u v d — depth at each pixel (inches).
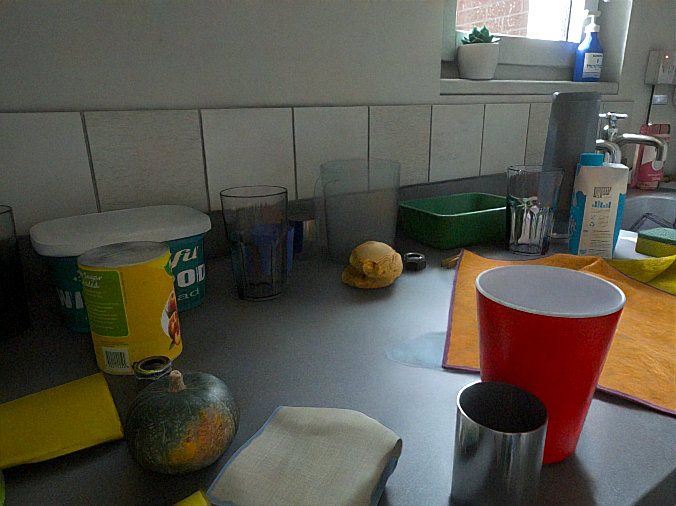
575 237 27.47
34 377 16.25
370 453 11.02
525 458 9.57
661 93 53.92
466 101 37.84
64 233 19.26
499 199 33.76
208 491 11.08
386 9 31.77
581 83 45.55
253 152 28.82
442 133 36.80
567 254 25.89
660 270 24.12
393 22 32.32
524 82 41.13
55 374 16.41
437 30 34.52
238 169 28.58
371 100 32.94
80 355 17.66
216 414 11.54
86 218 21.91
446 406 14.26
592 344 10.26
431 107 35.68
